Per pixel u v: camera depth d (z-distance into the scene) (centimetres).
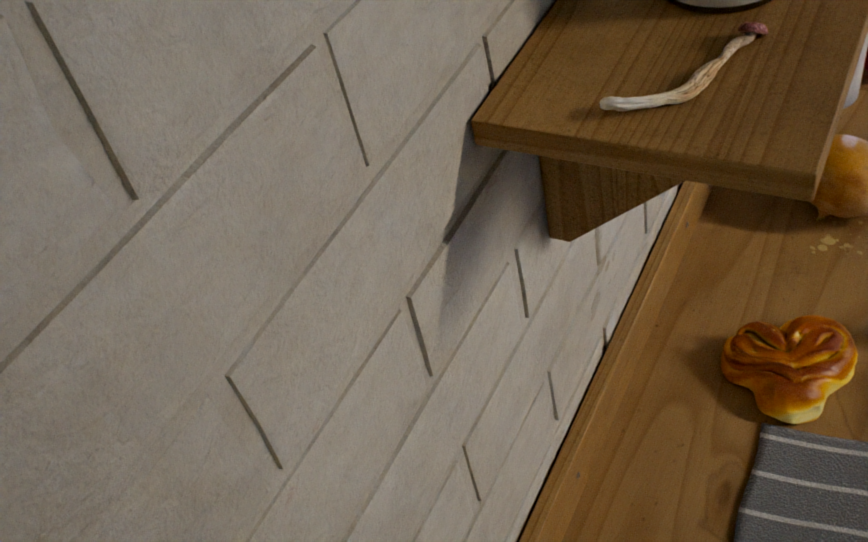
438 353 63.8
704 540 96.1
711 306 118.2
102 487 36.9
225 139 39.2
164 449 40.5
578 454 97.0
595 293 96.7
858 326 111.8
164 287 37.6
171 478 40.8
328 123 45.6
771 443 102.1
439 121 56.4
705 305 118.5
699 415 106.9
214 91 37.8
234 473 45.1
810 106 54.2
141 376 37.6
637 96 58.0
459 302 65.1
